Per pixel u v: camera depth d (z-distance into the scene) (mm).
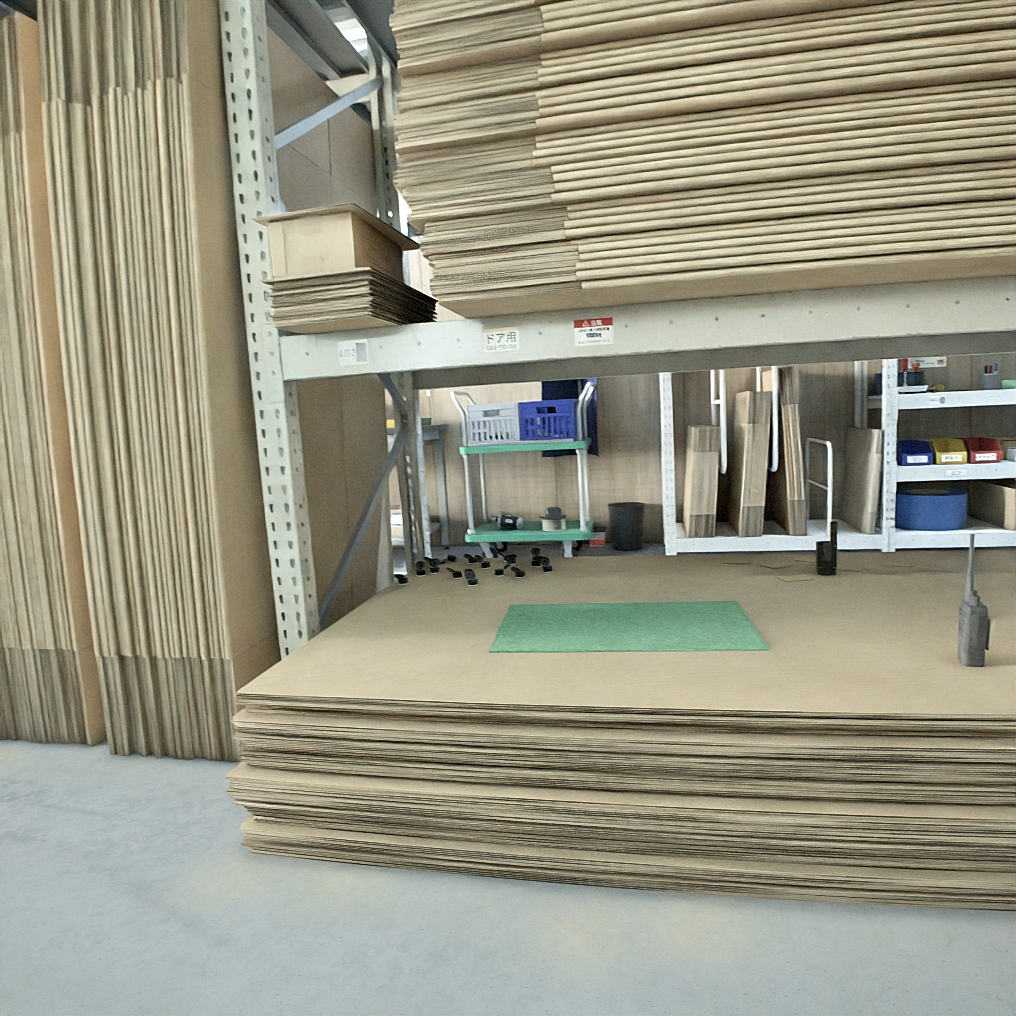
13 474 1847
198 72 1584
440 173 1387
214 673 1789
